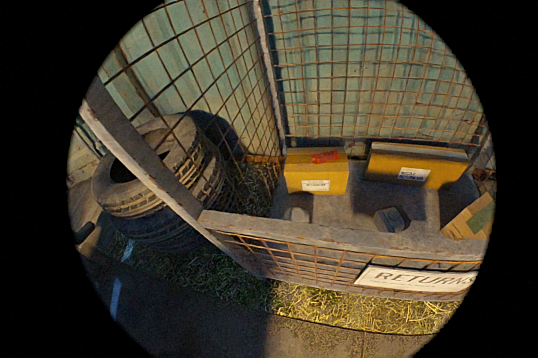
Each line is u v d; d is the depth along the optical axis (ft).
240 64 2.315
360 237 0.828
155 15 1.961
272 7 1.810
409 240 0.778
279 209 2.604
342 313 1.999
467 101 1.931
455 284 1.028
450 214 2.132
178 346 1.979
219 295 2.335
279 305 2.168
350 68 2.165
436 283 1.050
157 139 2.916
